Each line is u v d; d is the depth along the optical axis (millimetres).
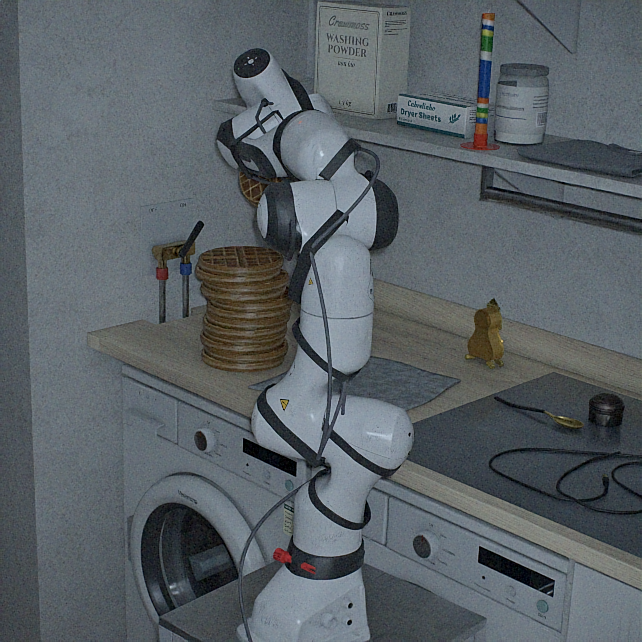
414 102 2667
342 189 1962
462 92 2822
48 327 2804
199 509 2698
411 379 2648
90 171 2782
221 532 2656
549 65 2646
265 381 2605
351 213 1950
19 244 2730
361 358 1939
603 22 2535
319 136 1983
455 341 2902
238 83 2308
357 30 2755
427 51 2870
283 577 2043
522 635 2179
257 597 2047
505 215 2802
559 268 2726
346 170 1997
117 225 2868
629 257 2596
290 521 2566
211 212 3051
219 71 2964
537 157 2361
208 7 2897
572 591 2023
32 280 2746
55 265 2778
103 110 2767
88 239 2822
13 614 3077
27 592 3004
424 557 2276
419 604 2164
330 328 1910
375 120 2766
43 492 2903
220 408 2663
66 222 2771
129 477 2955
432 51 2860
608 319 2661
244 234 3142
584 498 2143
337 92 2828
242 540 2635
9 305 2809
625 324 2634
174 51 2861
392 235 1985
